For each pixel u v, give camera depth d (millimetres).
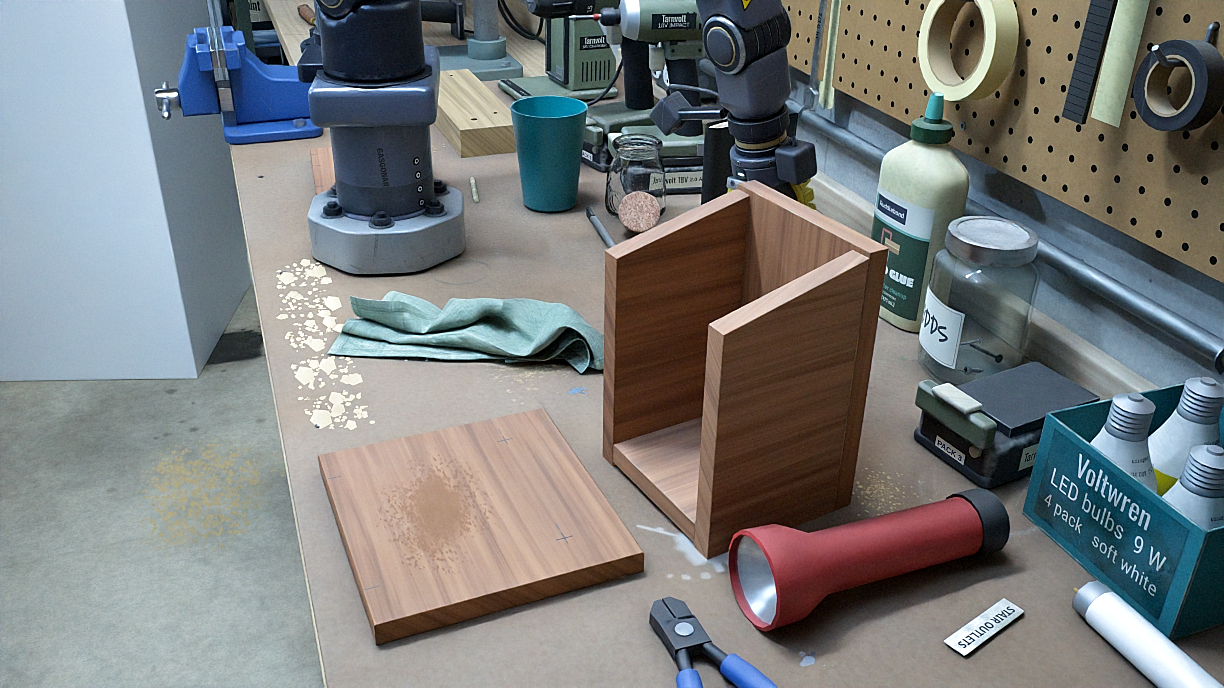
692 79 1265
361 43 1003
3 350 2576
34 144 2343
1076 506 707
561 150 1202
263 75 1453
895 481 793
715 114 828
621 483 784
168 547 2086
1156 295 840
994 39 884
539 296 1053
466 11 2462
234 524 2152
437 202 1102
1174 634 649
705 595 680
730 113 809
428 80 1042
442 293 1055
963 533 688
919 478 797
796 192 845
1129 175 816
